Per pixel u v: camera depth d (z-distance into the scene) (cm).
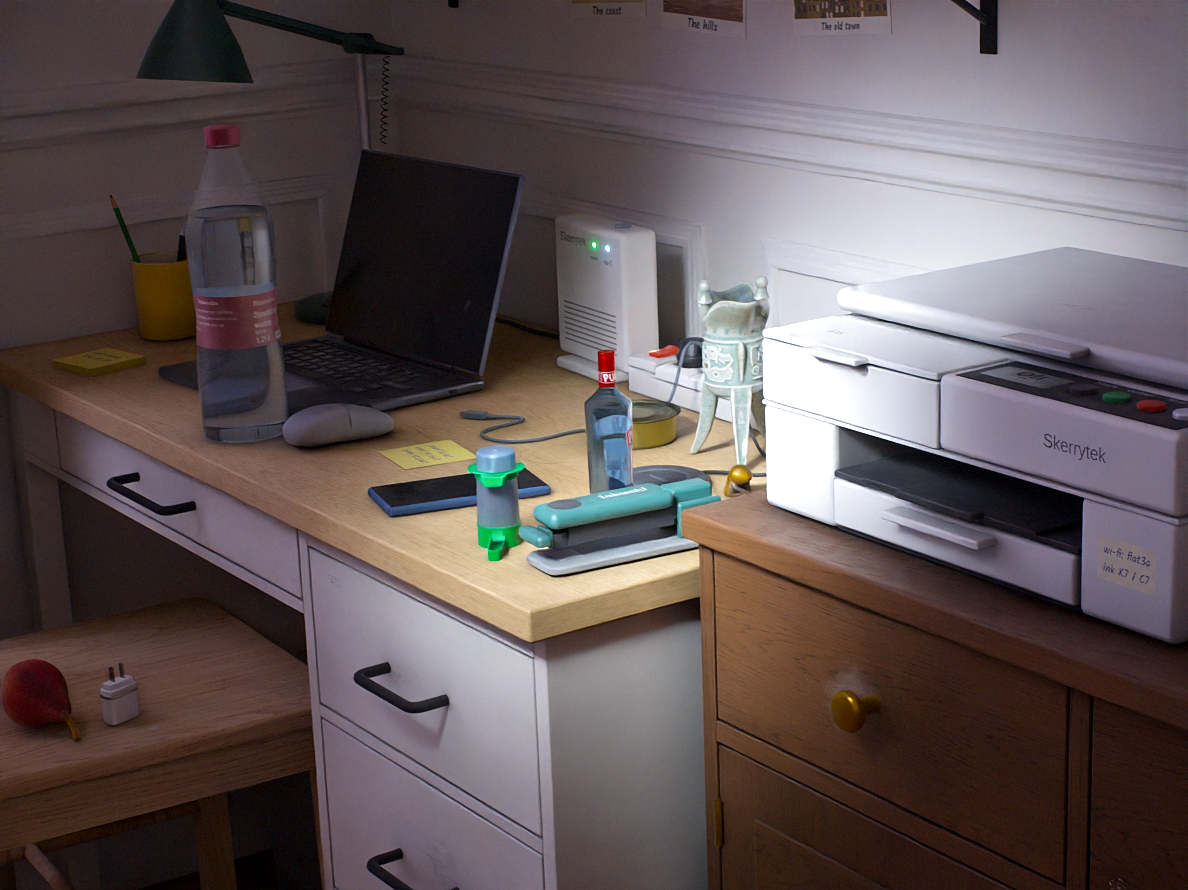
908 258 221.7
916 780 164.3
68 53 272.1
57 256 275.9
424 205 253.9
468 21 280.6
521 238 278.7
